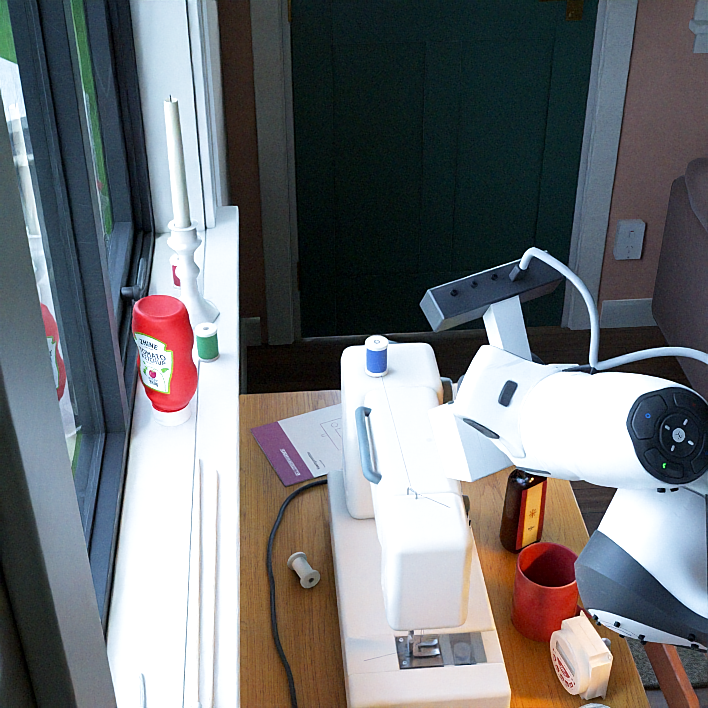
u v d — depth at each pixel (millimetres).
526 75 2912
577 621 1347
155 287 1586
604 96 2935
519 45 2865
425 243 3160
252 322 3244
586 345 3282
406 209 3104
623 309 3324
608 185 3083
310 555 1548
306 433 1763
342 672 1382
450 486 1220
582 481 2791
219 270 1624
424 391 1360
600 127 2984
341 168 3018
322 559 1541
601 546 865
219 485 1241
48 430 409
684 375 3158
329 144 2968
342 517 1486
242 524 1599
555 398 886
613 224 3173
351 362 1413
